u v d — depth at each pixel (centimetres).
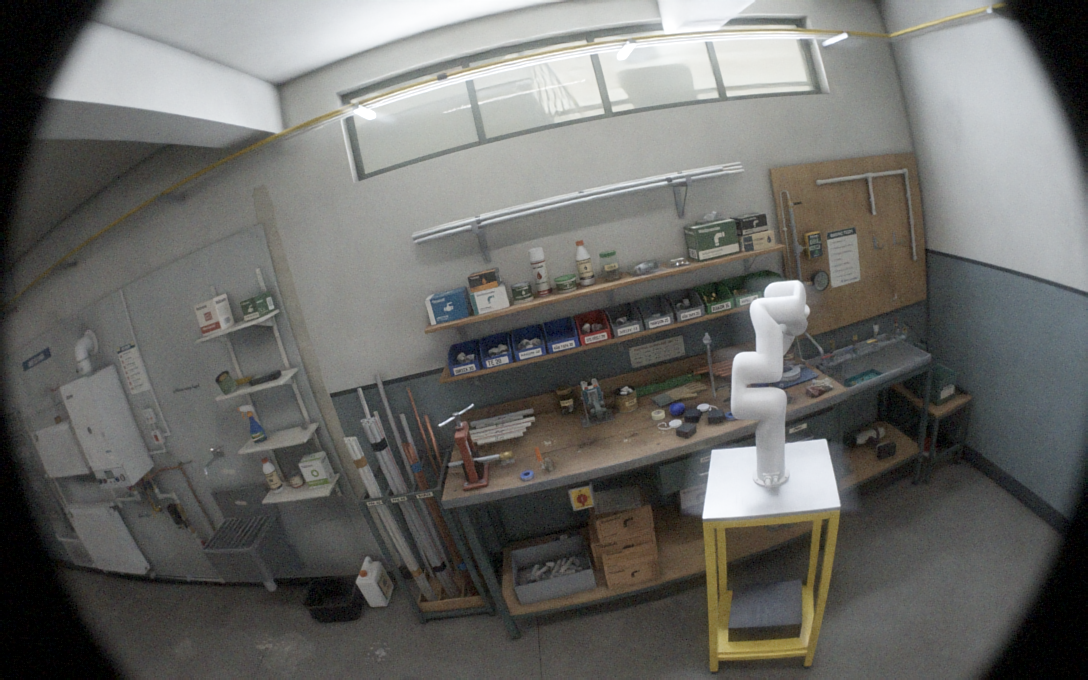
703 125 211.5
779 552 217.3
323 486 227.7
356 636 217.4
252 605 243.1
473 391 236.0
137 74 90.0
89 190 180.1
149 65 95.3
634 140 211.8
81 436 195.9
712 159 215.7
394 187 210.2
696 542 220.9
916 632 134.3
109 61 76.0
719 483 151.8
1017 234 153.4
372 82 201.3
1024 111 124.0
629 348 235.2
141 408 225.0
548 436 213.8
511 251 221.0
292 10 125.7
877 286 232.6
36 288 199.1
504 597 213.7
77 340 210.3
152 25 87.2
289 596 252.8
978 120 157.9
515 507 253.7
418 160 215.6
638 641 190.0
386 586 247.3
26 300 199.7
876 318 241.6
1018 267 157.4
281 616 234.0
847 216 222.0
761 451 141.4
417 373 232.1
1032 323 152.6
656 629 194.4
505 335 228.2
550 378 236.8
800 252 225.2
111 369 212.7
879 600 161.2
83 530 230.9
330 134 201.4
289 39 147.5
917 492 213.7
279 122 192.3
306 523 248.5
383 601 238.8
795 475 142.6
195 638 206.1
